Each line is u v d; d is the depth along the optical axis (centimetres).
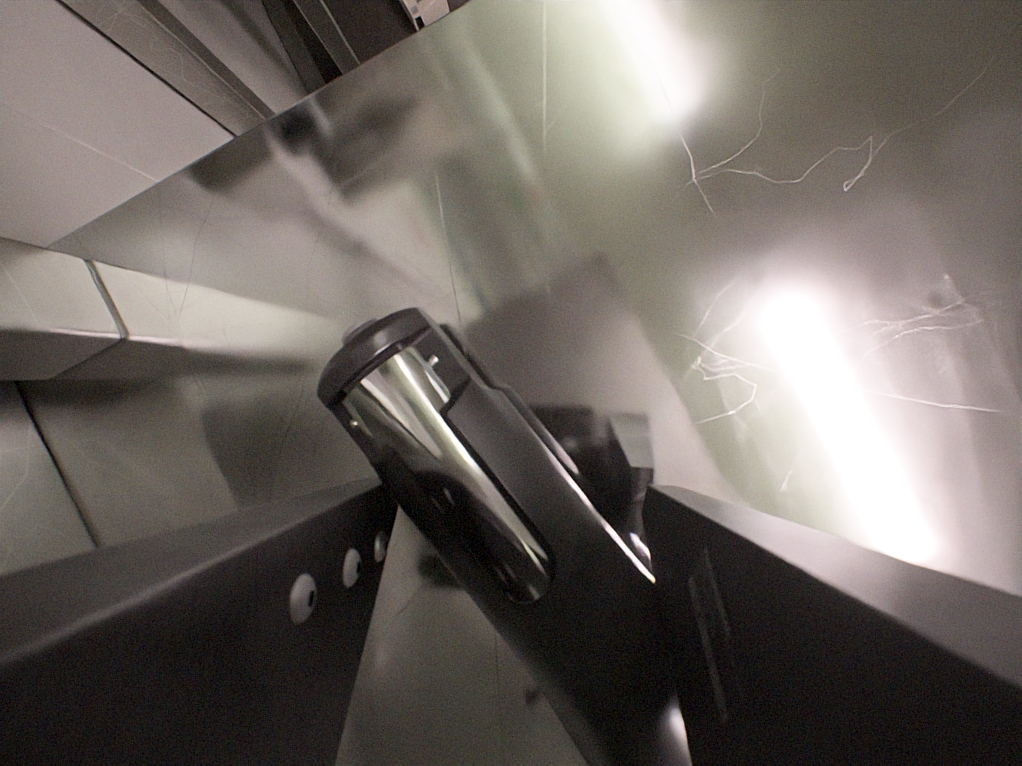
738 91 12.2
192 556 5.1
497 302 12.8
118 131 28.5
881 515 12.3
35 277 11.8
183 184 13.4
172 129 34.7
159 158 31.3
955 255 12.0
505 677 13.1
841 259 12.2
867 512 12.3
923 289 12.0
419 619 13.2
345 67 65.5
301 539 6.9
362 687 13.4
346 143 13.0
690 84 12.3
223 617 5.1
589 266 12.6
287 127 13.1
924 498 12.2
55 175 22.3
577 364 12.7
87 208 23.2
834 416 12.3
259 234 13.3
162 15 33.2
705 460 12.5
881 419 12.2
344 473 13.3
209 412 13.5
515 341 12.8
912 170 12.0
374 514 10.3
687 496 9.8
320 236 13.1
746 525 7.2
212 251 13.4
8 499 12.3
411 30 80.6
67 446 13.9
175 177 13.4
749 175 12.3
